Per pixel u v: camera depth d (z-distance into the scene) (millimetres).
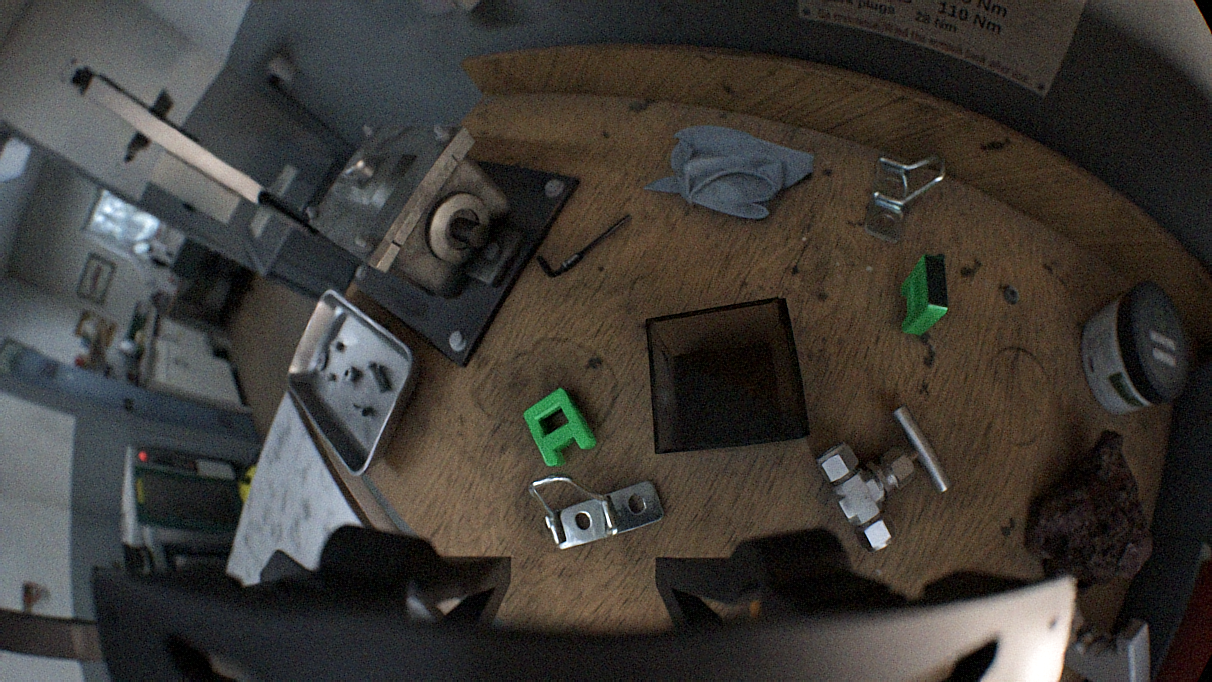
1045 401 155
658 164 346
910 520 183
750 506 231
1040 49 91
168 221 991
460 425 340
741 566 69
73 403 762
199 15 525
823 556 60
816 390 237
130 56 532
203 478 1284
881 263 240
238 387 2417
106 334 1853
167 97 582
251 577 388
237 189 607
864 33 192
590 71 378
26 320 944
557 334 330
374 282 450
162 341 1903
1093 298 143
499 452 316
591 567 257
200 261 2364
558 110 434
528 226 370
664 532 247
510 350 344
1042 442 149
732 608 212
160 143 414
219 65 881
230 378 2322
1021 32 94
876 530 175
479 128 489
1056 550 111
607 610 242
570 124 415
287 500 387
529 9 345
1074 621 81
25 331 901
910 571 172
